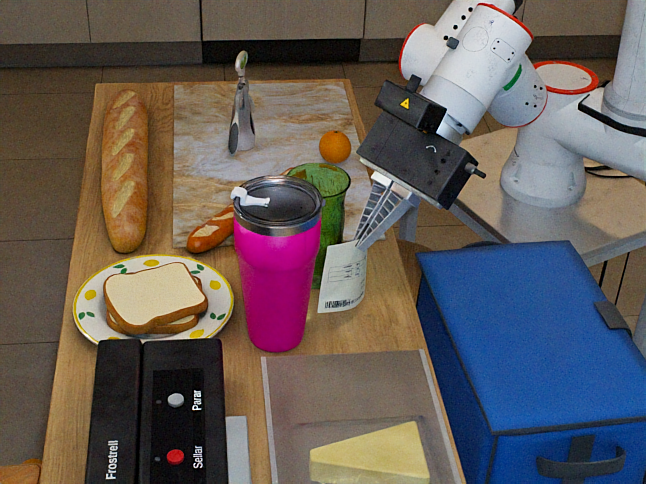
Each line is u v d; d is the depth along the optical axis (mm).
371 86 3829
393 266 1409
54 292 2792
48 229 3027
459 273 1414
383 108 1180
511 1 1389
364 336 1290
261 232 1136
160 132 1680
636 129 1604
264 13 3757
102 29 3740
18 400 2460
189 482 1010
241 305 1331
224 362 1243
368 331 1298
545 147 1736
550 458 1227
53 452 1118
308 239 1157
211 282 1341
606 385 1245
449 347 1334
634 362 1281
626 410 1215
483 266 1427
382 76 3898
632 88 1582
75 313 1278
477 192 1813
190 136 1666
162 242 1436
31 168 3292
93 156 1613
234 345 1268
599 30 3962
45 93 3700
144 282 1311
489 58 1210
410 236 1991
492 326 1324
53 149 3390
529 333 1312
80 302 1297
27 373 2536
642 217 1768
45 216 3080
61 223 3053
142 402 1099
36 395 2476
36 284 2818
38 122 3529
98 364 1137
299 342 1269
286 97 1784
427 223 3119
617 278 2930
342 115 1740
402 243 1914
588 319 1344
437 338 1380
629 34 1543
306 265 1180
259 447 1134
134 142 1551
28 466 1713
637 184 1853
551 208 1780
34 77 3794
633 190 1836
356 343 1279
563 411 1209
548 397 1224
